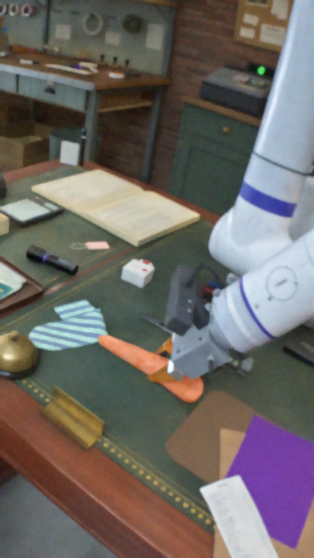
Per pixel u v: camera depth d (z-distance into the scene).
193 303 0.638
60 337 0.879
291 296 0.544
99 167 1.617
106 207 1.304
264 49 2.248
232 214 0.734
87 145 2.604
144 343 0.884
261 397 0.783
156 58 2.756
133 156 3.303
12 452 0.815
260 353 0.877
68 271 1.041
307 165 0.624
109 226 1.219
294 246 0.550
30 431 0.709
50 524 1.374
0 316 0.924
